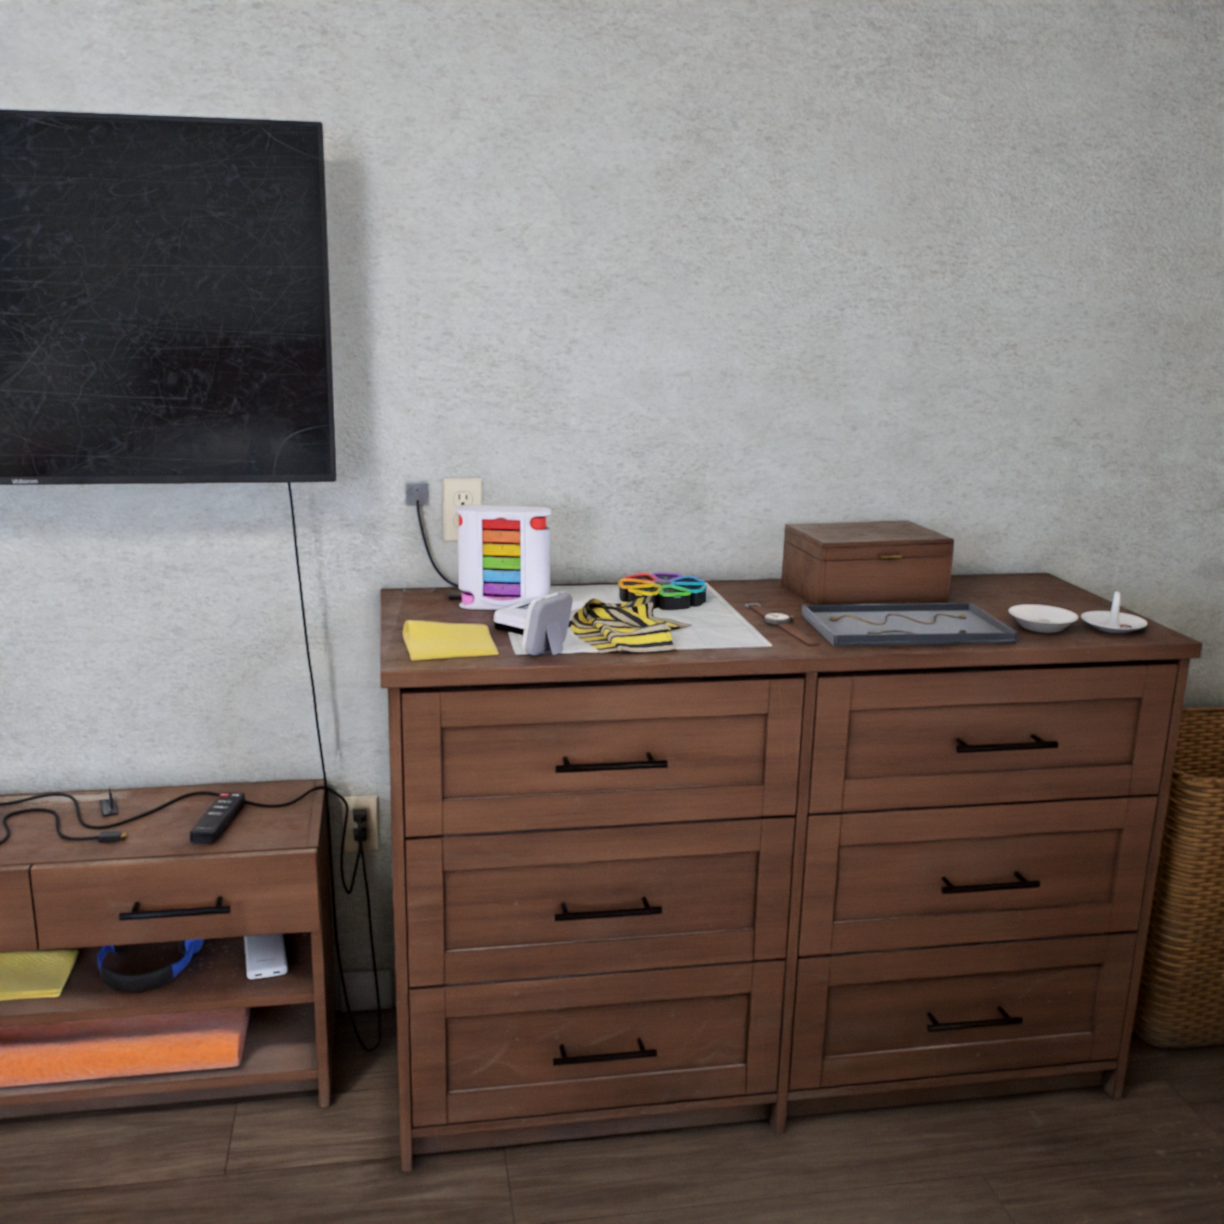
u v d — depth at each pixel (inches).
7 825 80.09
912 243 86.12
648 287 83.84
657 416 86.36
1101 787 78.92
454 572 86.90
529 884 74.18
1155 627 80.03
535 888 74.32
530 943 75.28
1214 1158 80.44
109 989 81.65
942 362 88.85
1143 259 89.33
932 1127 82.86
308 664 84.49
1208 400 93.24
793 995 79.19
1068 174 86.69
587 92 79.81
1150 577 96.51
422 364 82.67
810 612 79.40
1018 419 91.04
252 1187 76.28
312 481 79.20
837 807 76.00
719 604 83.43
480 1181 77.15
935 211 85.79
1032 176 86.29
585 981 76.30
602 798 73.13
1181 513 95.45
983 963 81.06
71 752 85.72
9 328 73.70
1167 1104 85.65
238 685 86.45
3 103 74.34
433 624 74.18
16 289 73.19
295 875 77.87
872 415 89.03
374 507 84.71
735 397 86.94
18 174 71.57
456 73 78.18
